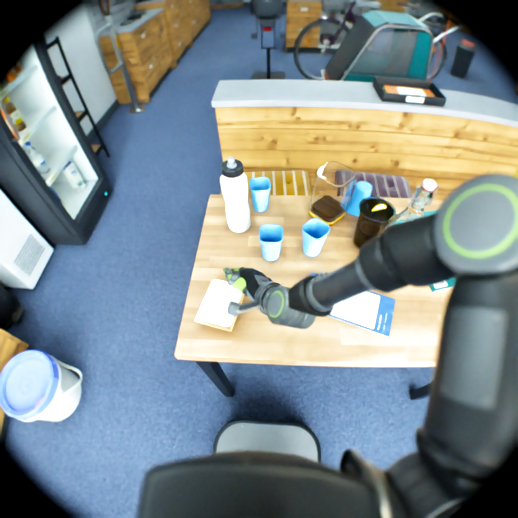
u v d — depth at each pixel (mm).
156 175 2224
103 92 2726
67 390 1164
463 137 1230
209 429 1185
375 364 627
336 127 1259
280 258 801
